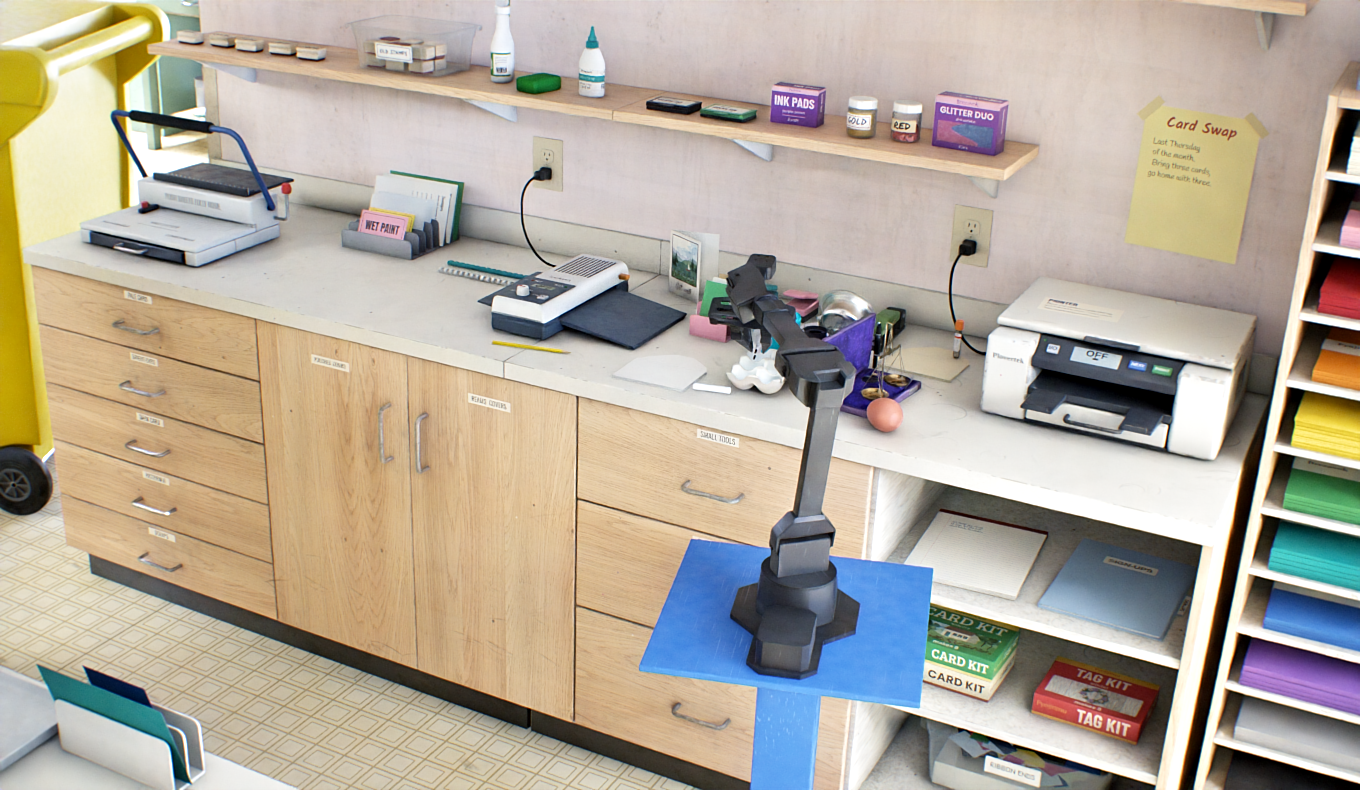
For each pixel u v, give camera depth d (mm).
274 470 3424
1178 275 3017
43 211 4136
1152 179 2978
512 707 3419
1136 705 2814
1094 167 3025
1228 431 2823
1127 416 2675
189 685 3521
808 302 3305
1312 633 2728
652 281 3499
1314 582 2683
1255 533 2698
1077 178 3048
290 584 3521
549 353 3061
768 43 3259
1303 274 2519
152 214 3683
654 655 2406
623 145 3501
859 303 3039
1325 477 2734
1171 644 2643
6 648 3626
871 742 3082
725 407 2842
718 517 2913
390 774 3248
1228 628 2778
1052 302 2920
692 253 3345
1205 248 2970
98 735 1982
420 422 3178
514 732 3408
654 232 3537
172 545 3675
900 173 3217
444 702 3505
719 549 2735
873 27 3141
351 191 3888
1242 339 2771
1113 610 2729
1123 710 2798
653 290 3441
